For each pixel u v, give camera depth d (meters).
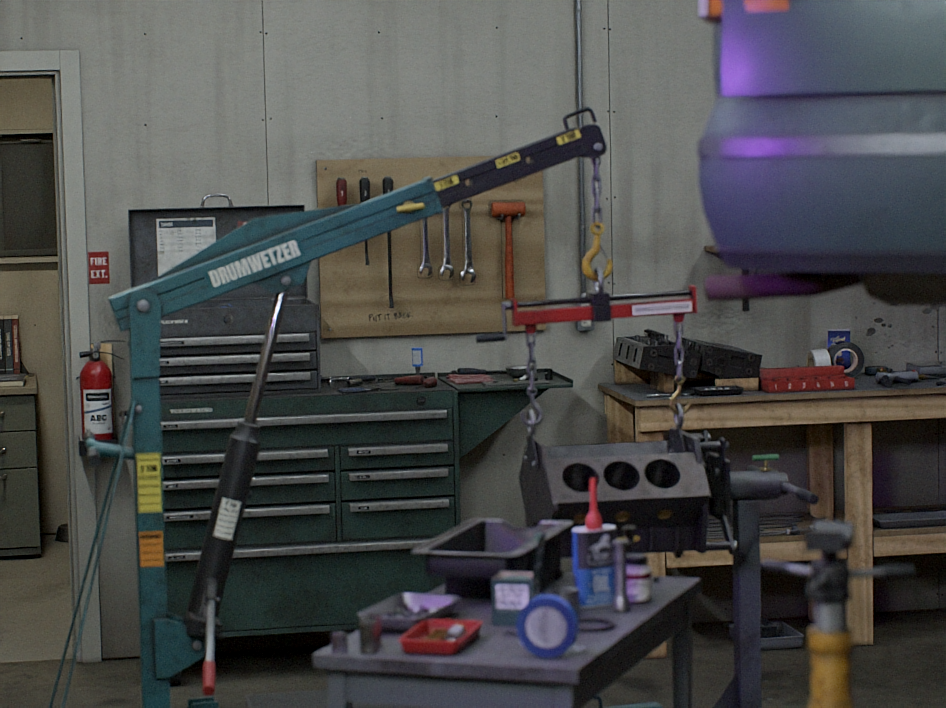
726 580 8.871
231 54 8.385
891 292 4.318
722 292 4.490
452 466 8.147
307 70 8.436
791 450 8.871
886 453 8.937
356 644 4.911
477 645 4.876
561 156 6.301
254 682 8.117
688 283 8.747
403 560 8.139
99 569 8.461
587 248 8.669
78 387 8.377
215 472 8.000
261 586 8.061
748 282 4.472
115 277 8.382
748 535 6.478
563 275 8.662
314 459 8.055
